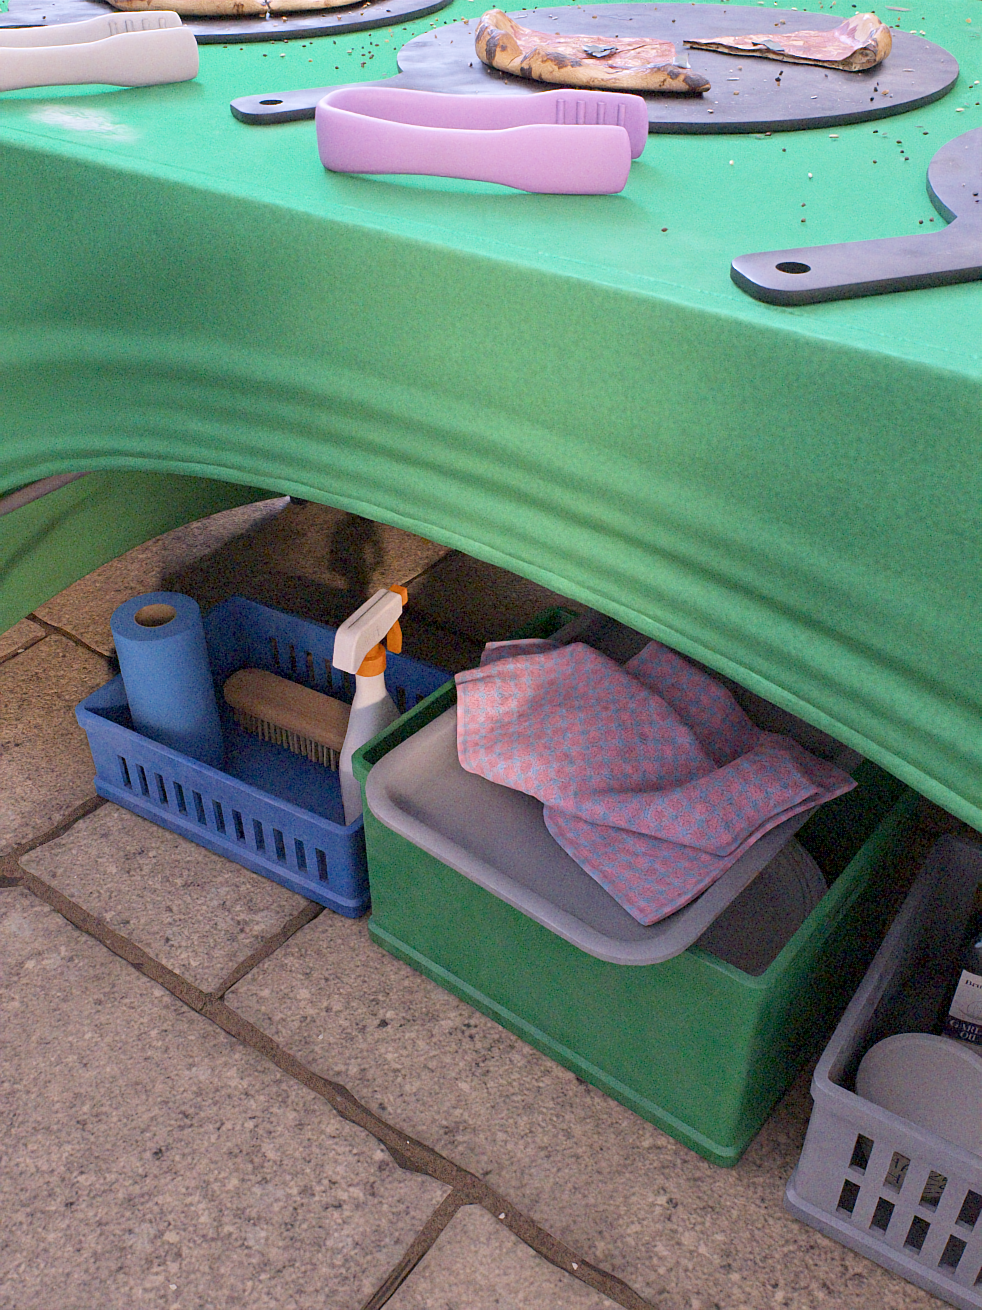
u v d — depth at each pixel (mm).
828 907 929
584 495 608
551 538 638
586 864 956
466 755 1043
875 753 583
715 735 1033
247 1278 945
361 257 612
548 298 558
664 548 595
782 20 952
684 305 520
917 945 1130
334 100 674
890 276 520
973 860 1064
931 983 1146
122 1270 950
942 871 1086
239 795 1209
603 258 562
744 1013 898
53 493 1542
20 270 799
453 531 681
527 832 990
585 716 1029
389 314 624
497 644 1157
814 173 664
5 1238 971
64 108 794
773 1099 1035
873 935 1130
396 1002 1147
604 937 876
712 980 895
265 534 1810
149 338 758
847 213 610
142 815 1334
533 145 622
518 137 621
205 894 1256
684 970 918
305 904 1246
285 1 987
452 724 1064
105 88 837
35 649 1591
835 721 589
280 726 1394
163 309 733
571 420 588
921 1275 918
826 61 830
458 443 641
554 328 566
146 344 761
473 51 882
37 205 752
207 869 1284
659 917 912
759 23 955
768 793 959
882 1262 937
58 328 811
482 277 575
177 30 829
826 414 505
